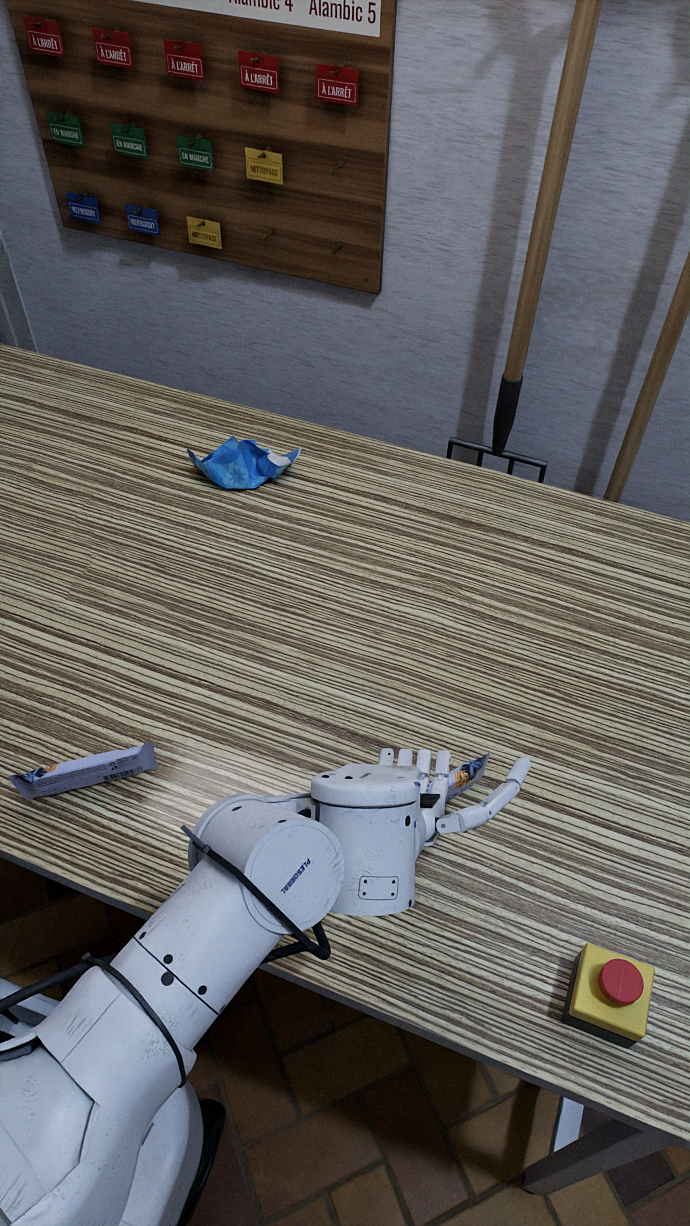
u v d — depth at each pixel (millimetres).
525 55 1162
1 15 1402
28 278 1813
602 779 976
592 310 1398
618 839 927
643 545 1236
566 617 1140
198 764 976
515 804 953
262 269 1578
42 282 1807
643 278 1327
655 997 818
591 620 1137
